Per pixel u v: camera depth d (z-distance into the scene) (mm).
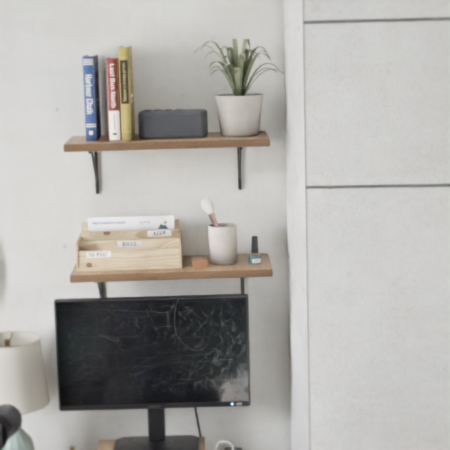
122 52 2865
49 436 3210
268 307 3169
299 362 2831
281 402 3213
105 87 3061
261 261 3035
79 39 3040
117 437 3216
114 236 3034
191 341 3017
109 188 3104
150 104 3072
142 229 3053
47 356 3174
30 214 3110
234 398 3043
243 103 2911
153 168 3099
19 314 3153
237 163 3103
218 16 3040
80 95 3063
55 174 3095
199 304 3002
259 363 3193
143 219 3048
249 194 3117
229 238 2991
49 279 3140
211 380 3035
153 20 3037
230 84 2940
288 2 2842
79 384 3033
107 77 2912
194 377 3033
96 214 3115
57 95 3061
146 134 2929
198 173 3105
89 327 3008
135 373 3029
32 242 3122
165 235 3037
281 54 3060
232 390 3040
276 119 3087
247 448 3231
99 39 3041
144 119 2923
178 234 3038
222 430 3221
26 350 2952
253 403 3211
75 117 3072
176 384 3035
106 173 3098
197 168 3102
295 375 2971
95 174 3057
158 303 3000
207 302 3001
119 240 3001
